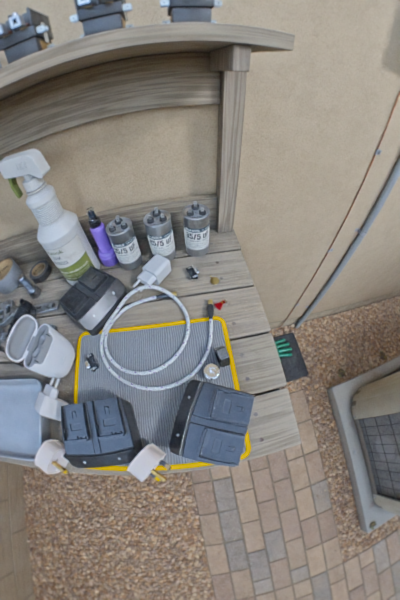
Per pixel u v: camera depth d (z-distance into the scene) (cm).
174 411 29.6
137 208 43.7
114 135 32.5
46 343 27.9
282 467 83.9
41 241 32.0
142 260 46.9
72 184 38.4
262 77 26.7
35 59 10.0
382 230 66.6
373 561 42.5
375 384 81.2
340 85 26.7
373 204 55.1
